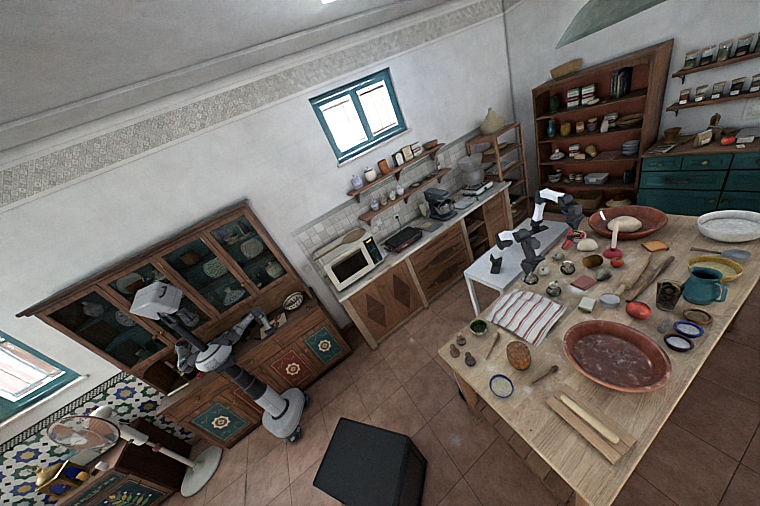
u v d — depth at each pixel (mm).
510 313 1444
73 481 1863
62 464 1870
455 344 1460
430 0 2361
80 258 1835
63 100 1376
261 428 2476
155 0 1038
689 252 1357
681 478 1237
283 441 2263
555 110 2924
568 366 1128
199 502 2102
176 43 1351
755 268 1159
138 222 1933
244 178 2189
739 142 1900
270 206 2354
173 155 1920
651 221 1620
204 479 2228
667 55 2092
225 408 2255
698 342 1013
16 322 1770
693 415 1397
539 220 2064
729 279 1118
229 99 1984
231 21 1384
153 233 1996
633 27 2215
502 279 1841
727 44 1823
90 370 2051
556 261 1687
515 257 1987
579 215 1667
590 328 1182
